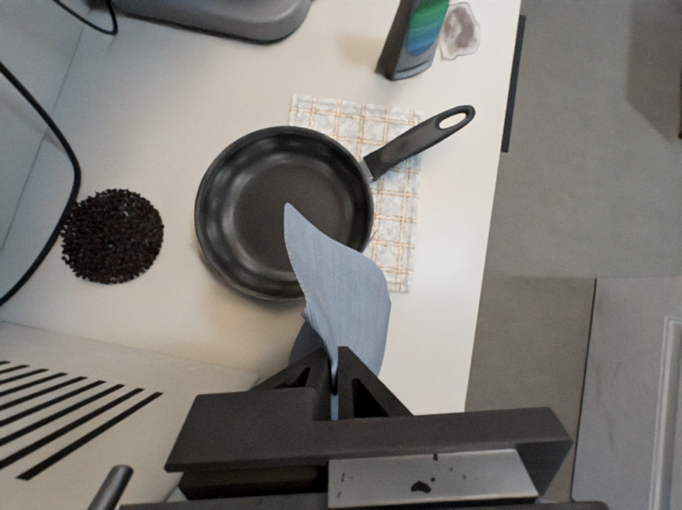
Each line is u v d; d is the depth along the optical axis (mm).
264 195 363
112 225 342
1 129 325
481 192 382
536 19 1473
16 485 129
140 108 381
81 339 320
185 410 219
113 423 185
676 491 863
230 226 354
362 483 58
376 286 179
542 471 66
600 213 1348
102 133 374
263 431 66
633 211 1355
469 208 379
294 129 340
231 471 68
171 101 383
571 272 1306
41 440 158
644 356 1032
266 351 346
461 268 368
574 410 1228
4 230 348
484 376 1233
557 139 1389
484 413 65
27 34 331
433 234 372
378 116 387
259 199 362
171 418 205
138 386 241
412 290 362
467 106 336
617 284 1194
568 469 1196
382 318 214
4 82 319
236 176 356
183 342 344
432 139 330
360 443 62
